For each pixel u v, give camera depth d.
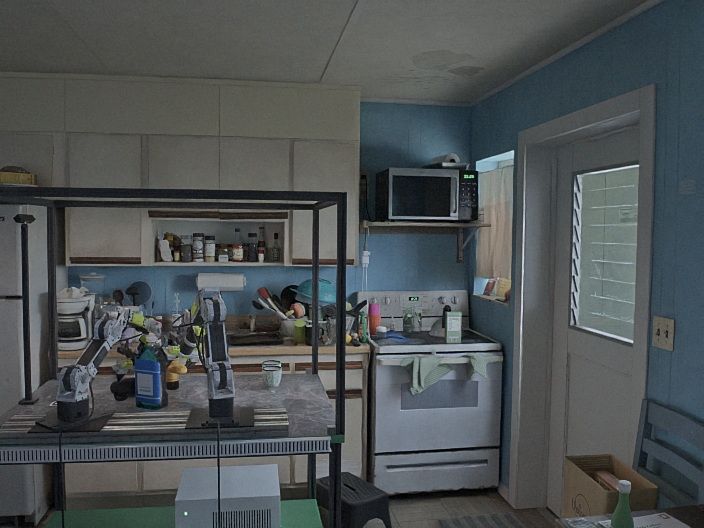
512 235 3.459
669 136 2.136
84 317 3.278
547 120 3.042
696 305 2.004
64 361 3.163
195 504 2.327
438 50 2.921
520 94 3.348
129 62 3.158
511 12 2.392
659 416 2.116
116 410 2.318
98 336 2.185
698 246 1.995
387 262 4.057
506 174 3.591
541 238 3.315
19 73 3.319
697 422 1.925
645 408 2.181
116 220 3.441
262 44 2.853
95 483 3.202
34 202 2.492
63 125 3.385
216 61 3.144
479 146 3.959
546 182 3.304
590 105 2.648
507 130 3.523
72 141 3.382
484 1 2.283
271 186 3.583
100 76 3.394
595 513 1.900
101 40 2.782
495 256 3.674
